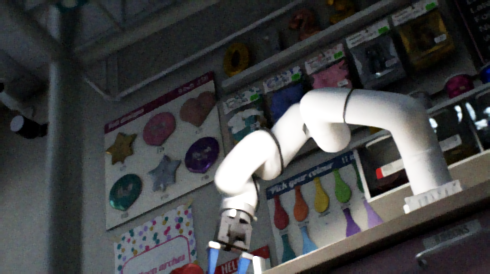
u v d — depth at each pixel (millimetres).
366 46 2383
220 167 1750
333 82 2381
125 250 2576
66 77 471
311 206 2283
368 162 2182
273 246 2289
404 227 1401
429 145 1639
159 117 2809
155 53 3037
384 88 2360
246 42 2806
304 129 1783
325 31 2577
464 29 2331
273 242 2296
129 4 3031
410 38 2313
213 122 2668
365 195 2210
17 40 3096
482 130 2001
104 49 480
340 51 2441
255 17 2851
